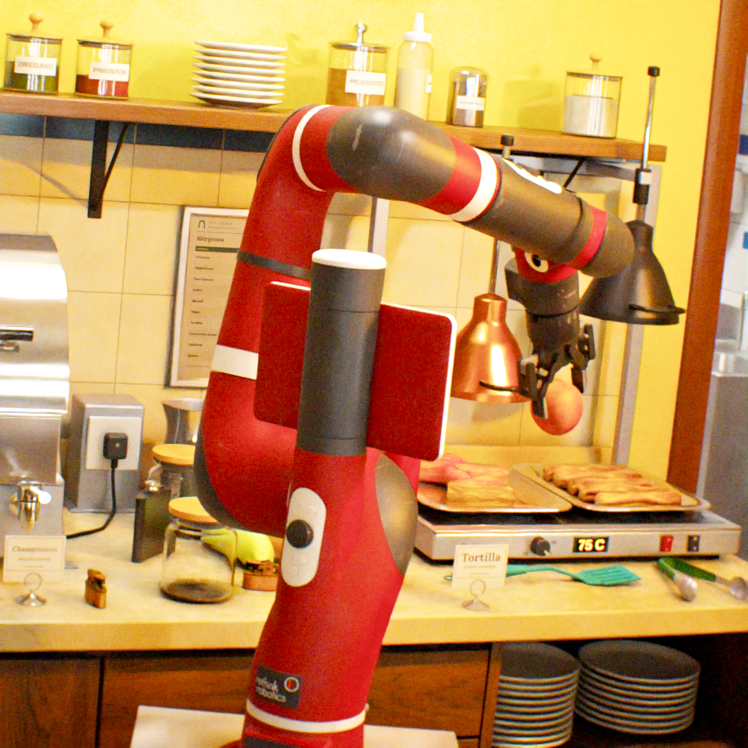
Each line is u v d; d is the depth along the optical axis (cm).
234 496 218.6
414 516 211.4
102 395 296.3
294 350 212.5
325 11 310.9
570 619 259.2
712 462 492.7
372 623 206.0
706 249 338.9
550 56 325.1
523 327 329.7
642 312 294.9
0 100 271.6
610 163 318.2
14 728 238.4
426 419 202.5
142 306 307.0
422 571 273.7
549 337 255.7
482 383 286.9
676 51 333.0
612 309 295.8
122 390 307.8
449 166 215.3
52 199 299.9
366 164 212.7
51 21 296.6
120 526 283.4
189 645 241.4
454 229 323.0
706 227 338.3
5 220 297.9
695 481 345.0
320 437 204.3
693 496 302.6
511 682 279.2
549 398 262.2
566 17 325.1
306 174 222.7
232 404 222.1
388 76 316.0
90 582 244.2
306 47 310.7
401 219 319.6
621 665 294.9
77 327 303.9
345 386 203.5
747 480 497.1
